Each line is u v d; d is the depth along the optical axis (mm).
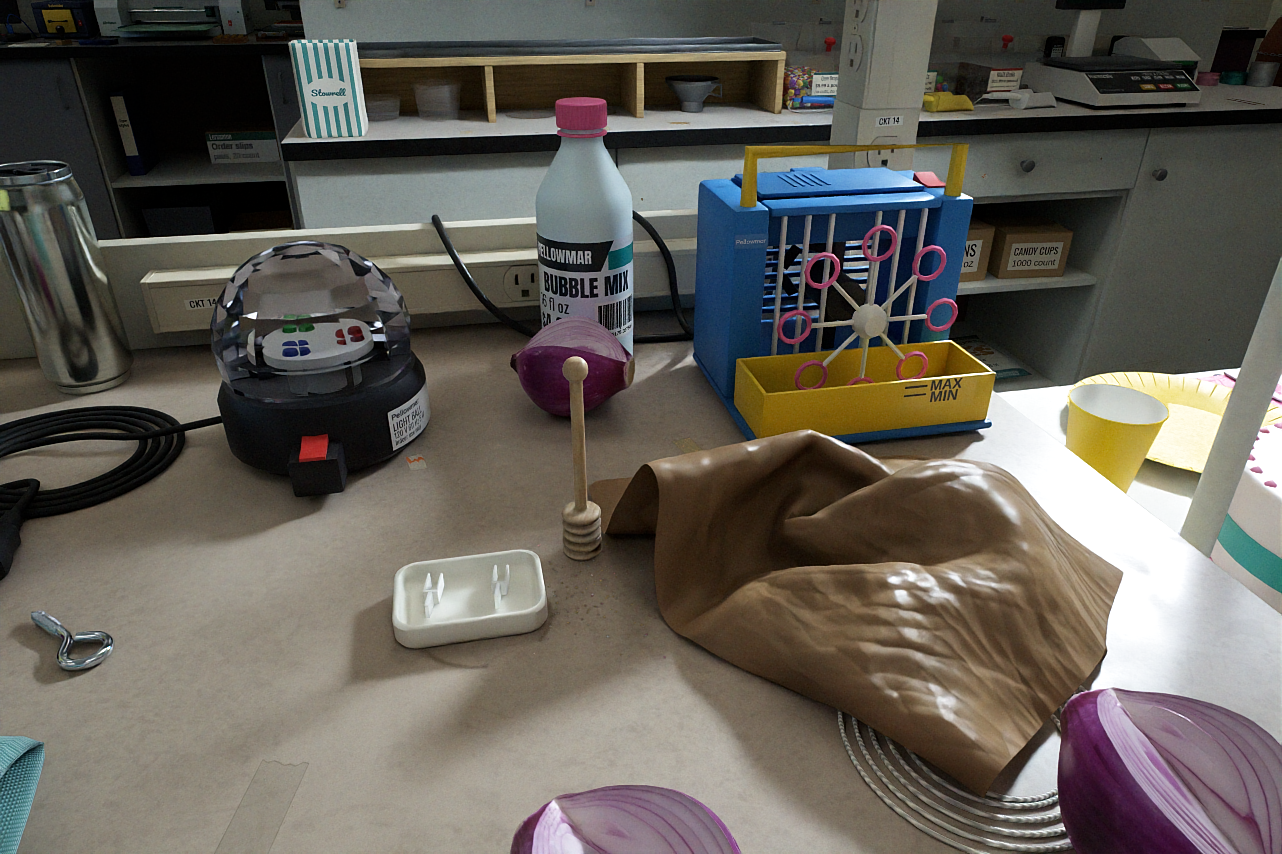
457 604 415
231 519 482
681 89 1939
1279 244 2299
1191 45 2580
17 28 3357
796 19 2303
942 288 587
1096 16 2200
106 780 330
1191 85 2068
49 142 3018
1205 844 256
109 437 546
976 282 2228
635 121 1872
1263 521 630
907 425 556
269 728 352
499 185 1794
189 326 655
